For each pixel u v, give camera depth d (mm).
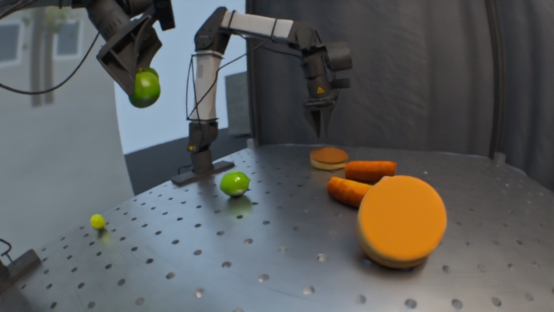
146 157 5964
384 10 569
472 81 523
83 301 110
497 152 511
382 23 595
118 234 246
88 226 254
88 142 1065
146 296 147
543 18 154
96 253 191
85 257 176
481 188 333
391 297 150
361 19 622
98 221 240
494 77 462
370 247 186
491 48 433
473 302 113
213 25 380
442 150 673
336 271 195
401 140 716
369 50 662
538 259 114
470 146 605
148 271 183
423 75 598
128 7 190
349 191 319
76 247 190
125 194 1453
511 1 251
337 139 820
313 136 851
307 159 636
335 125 806
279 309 152
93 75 988
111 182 1308
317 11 665
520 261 128
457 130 616
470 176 413
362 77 707
